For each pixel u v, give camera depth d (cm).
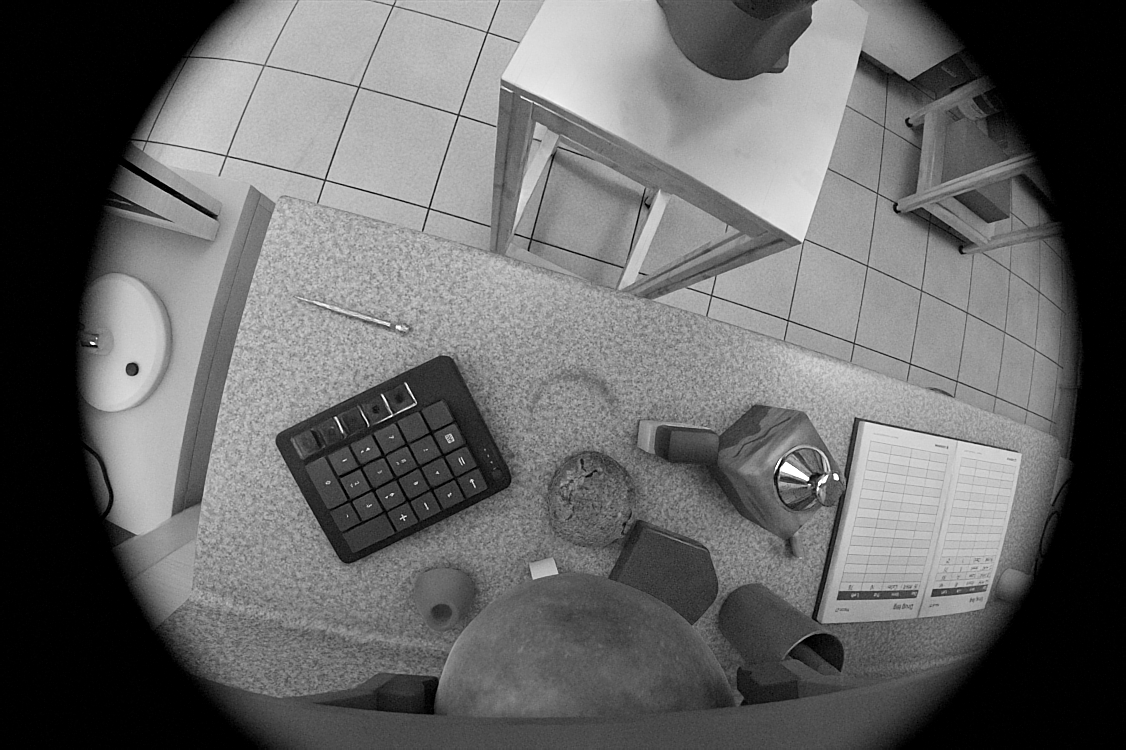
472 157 123.6
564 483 34.0
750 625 34.7
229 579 30.4
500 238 99.2
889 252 156.0
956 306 164.3
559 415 36.0
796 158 50.4
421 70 120.2
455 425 31.8
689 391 38.5
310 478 30.9
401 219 119.6
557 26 44.2
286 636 29.8
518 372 35.3
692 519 38.6
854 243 152.2
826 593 41.0
